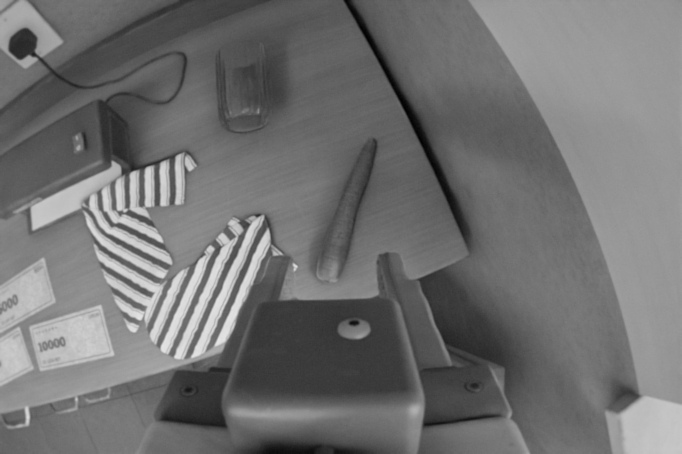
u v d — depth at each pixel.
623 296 0.223
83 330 0.444
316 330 0.076
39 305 0.449
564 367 0.340
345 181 0.474
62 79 0.448
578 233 0.261
